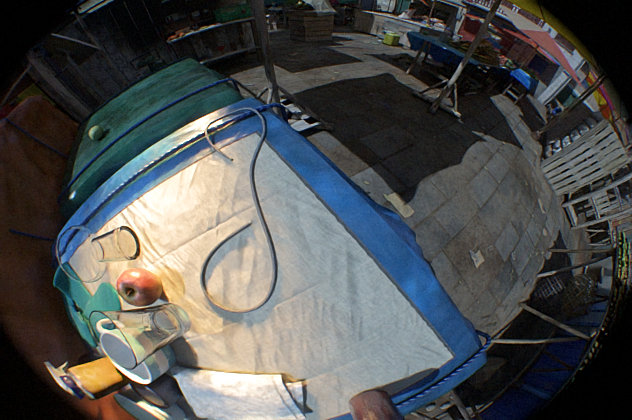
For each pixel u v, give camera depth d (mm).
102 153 337
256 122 284
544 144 1390
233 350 165
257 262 208
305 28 1760
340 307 188
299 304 191
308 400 131
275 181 243
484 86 1647
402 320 179
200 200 235
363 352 165
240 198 235
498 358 497
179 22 796
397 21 1726
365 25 2295
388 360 157
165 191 241
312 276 202
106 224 221
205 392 108
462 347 151
